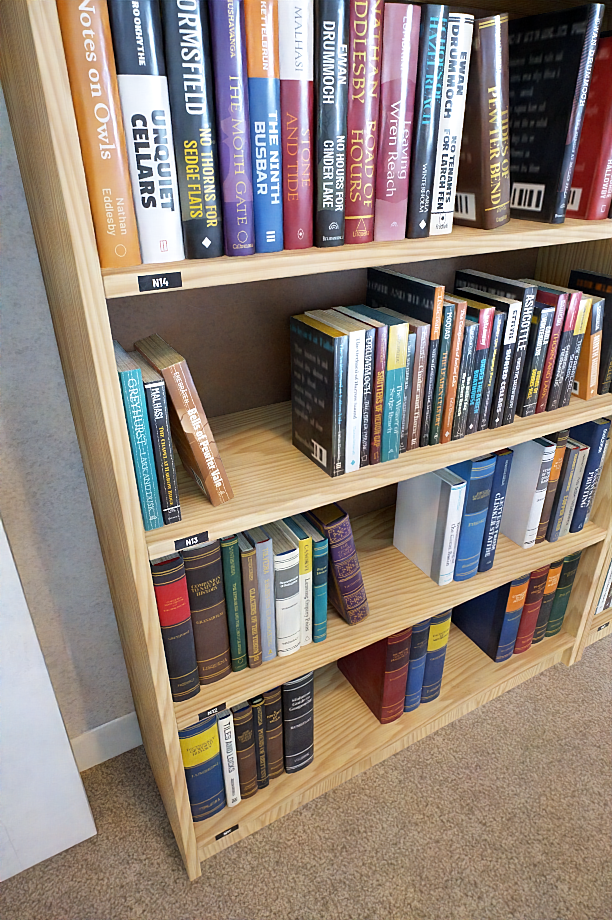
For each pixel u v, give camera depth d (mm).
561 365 919
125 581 737
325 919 908
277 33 524
